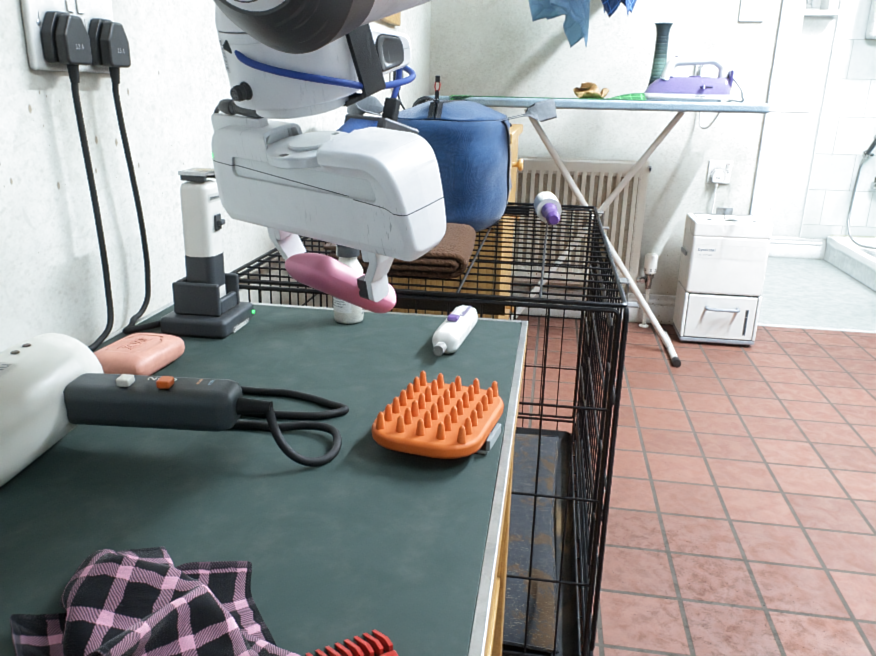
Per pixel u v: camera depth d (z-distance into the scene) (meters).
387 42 0.512
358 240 0.509
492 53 2.885
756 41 2.733
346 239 0.516
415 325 0.914
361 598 0.423
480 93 2.936
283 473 0.557
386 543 0.474
